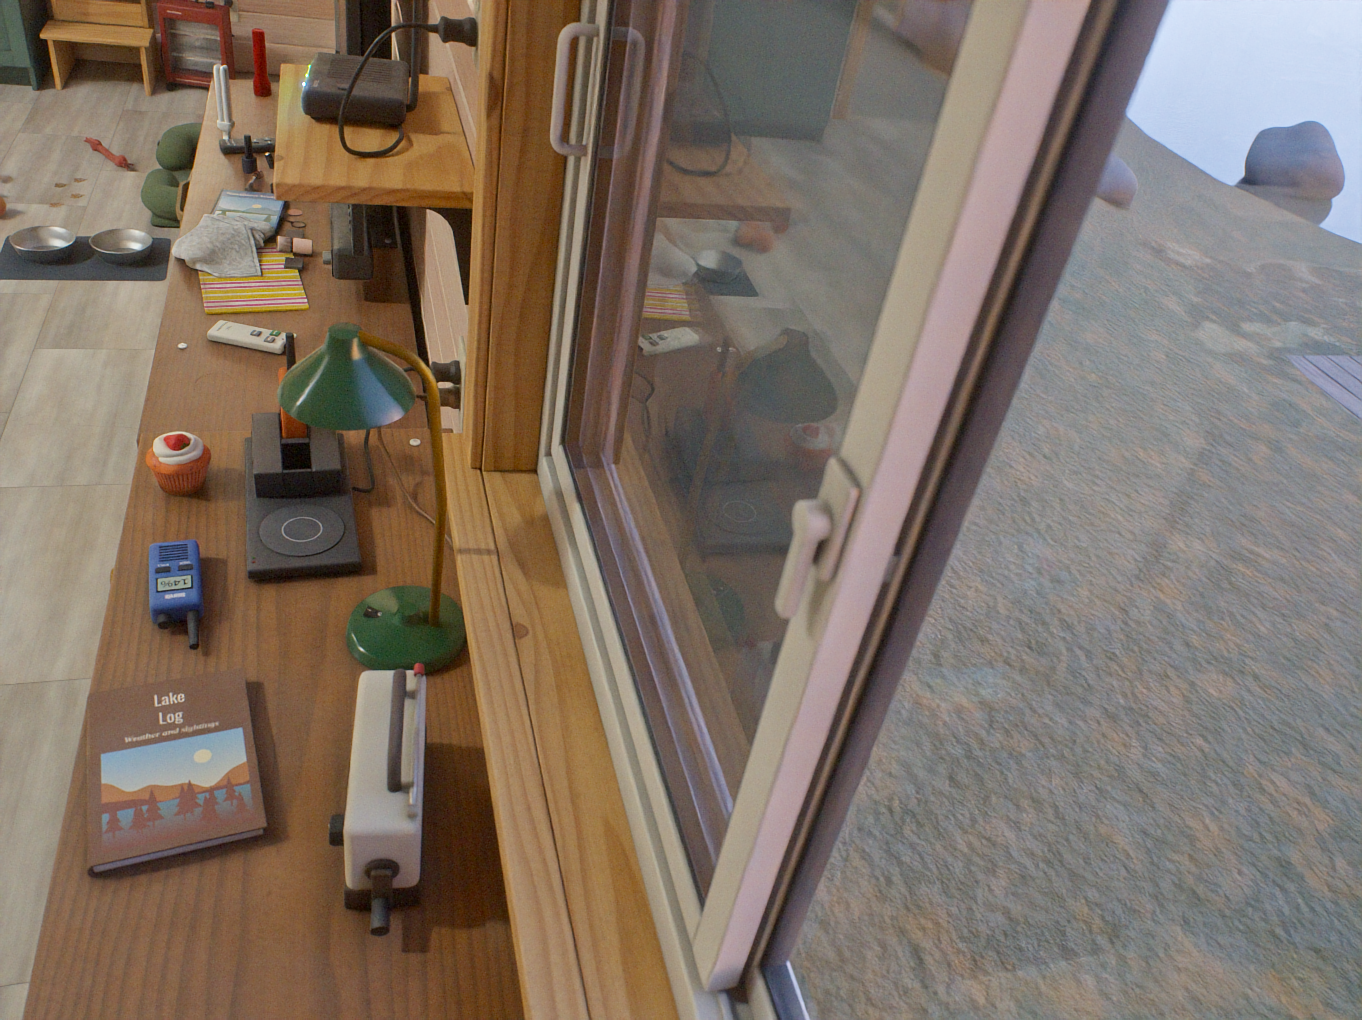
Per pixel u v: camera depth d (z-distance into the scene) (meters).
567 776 0.971
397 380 1.066
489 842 1.064
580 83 1.025
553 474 1.255
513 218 1.119
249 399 1.806
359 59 1.397
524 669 1.065
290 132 1.263
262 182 2.482
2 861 1.744
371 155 1.240
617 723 0.975
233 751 1.078
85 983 0.898
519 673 1.061
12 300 3.043
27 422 2.629
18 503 2.401
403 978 0.943
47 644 2.104
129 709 1.098
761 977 0.765
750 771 0.671
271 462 1.384
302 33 4.745
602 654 1.039
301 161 1.202
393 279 2.215
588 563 1.099
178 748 1.071
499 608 1.127
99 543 2.343
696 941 0.792
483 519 1.236
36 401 2.699
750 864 0.686
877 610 0.572
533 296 1.180
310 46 4.789
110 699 1.104
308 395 1.025
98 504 2.440
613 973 0.832
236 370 1.867
